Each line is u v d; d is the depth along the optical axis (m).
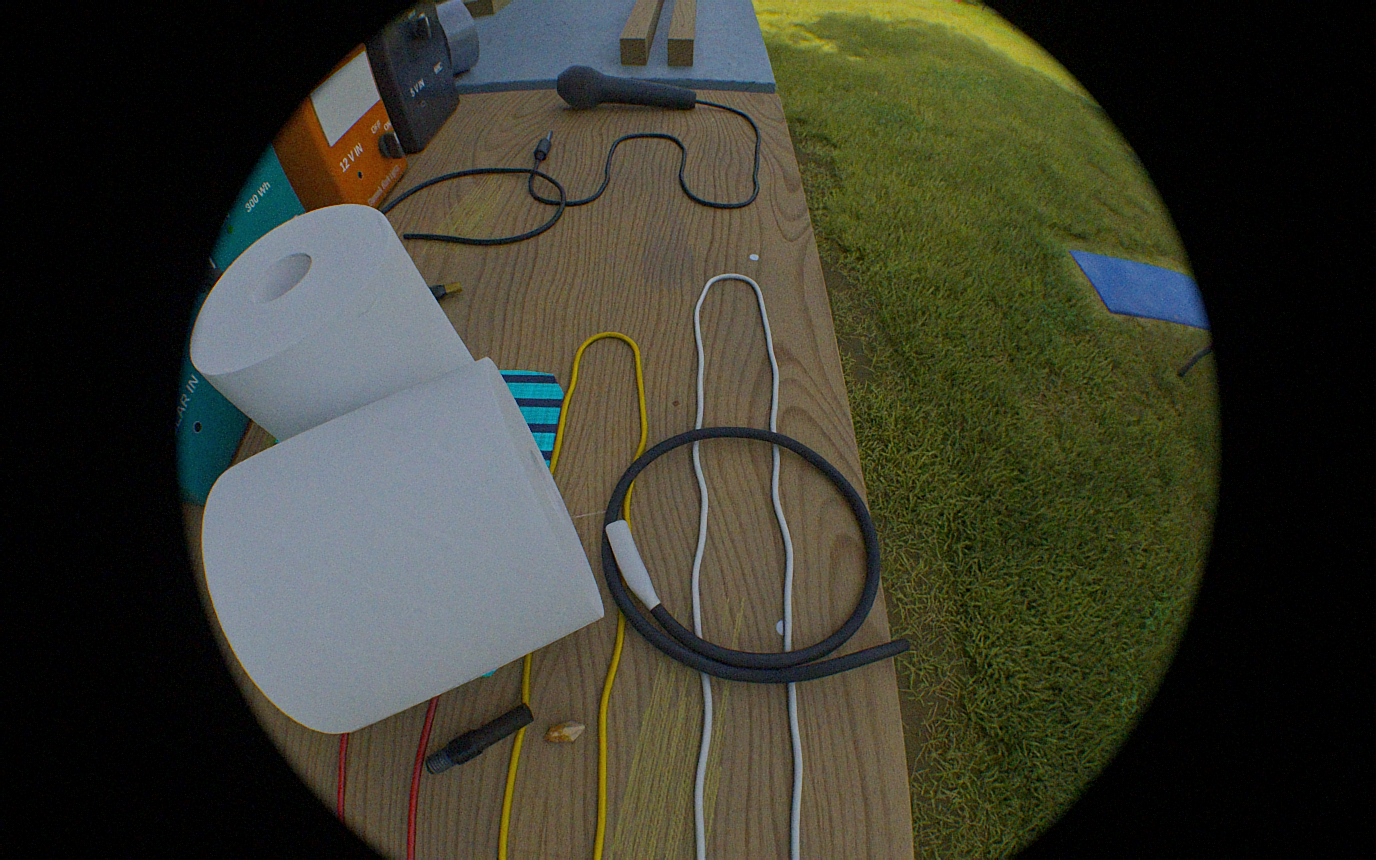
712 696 0.219
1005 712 0.828
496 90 0.600
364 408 0.161
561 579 0.151
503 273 0.370
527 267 0.374
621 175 0.452
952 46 2.989
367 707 0.142
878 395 1.236
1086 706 0.815
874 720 0.214
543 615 0.155
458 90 0.594
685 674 0.224
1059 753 0.779
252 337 0.175
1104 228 1.740
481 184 0.441
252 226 0.263
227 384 0.172
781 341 0.340
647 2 0.710
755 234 0.406
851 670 0.226
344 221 0.217
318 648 0.125
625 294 0.360
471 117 0.526
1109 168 2.122
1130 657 0.872
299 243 0.210
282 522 0.127
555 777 0.197
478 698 0.213
